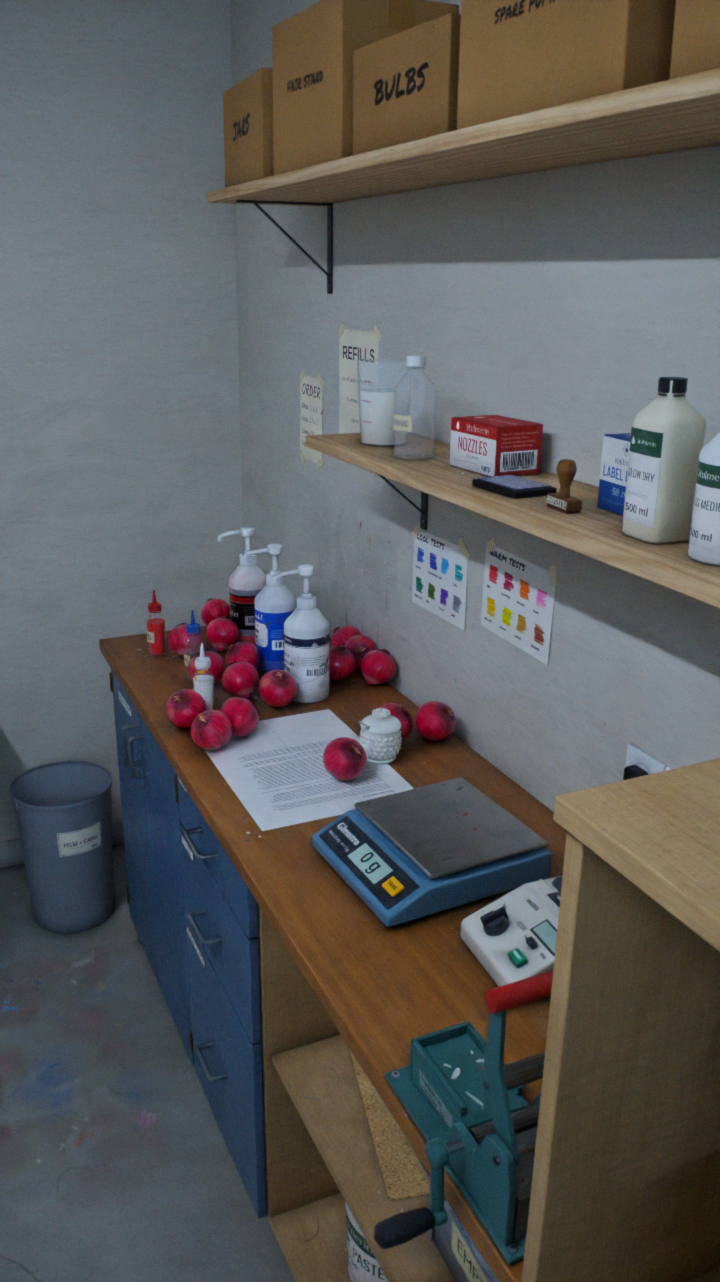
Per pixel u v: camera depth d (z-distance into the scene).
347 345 2.300
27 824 2.763
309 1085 1.695
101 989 2.653
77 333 2.807
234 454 3.100
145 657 2.427
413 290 1.990
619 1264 0.873
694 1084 0.832
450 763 1.909
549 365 1.617
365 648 2.326
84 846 2.797
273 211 2.608
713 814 0.675
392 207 2.023
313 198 2.141
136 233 2.787
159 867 2.316
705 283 1.289
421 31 1.408
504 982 1.273
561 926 0.727
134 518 3.035
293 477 2.723
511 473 1.608
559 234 1.548
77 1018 2.546
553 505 1.385
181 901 2.140
